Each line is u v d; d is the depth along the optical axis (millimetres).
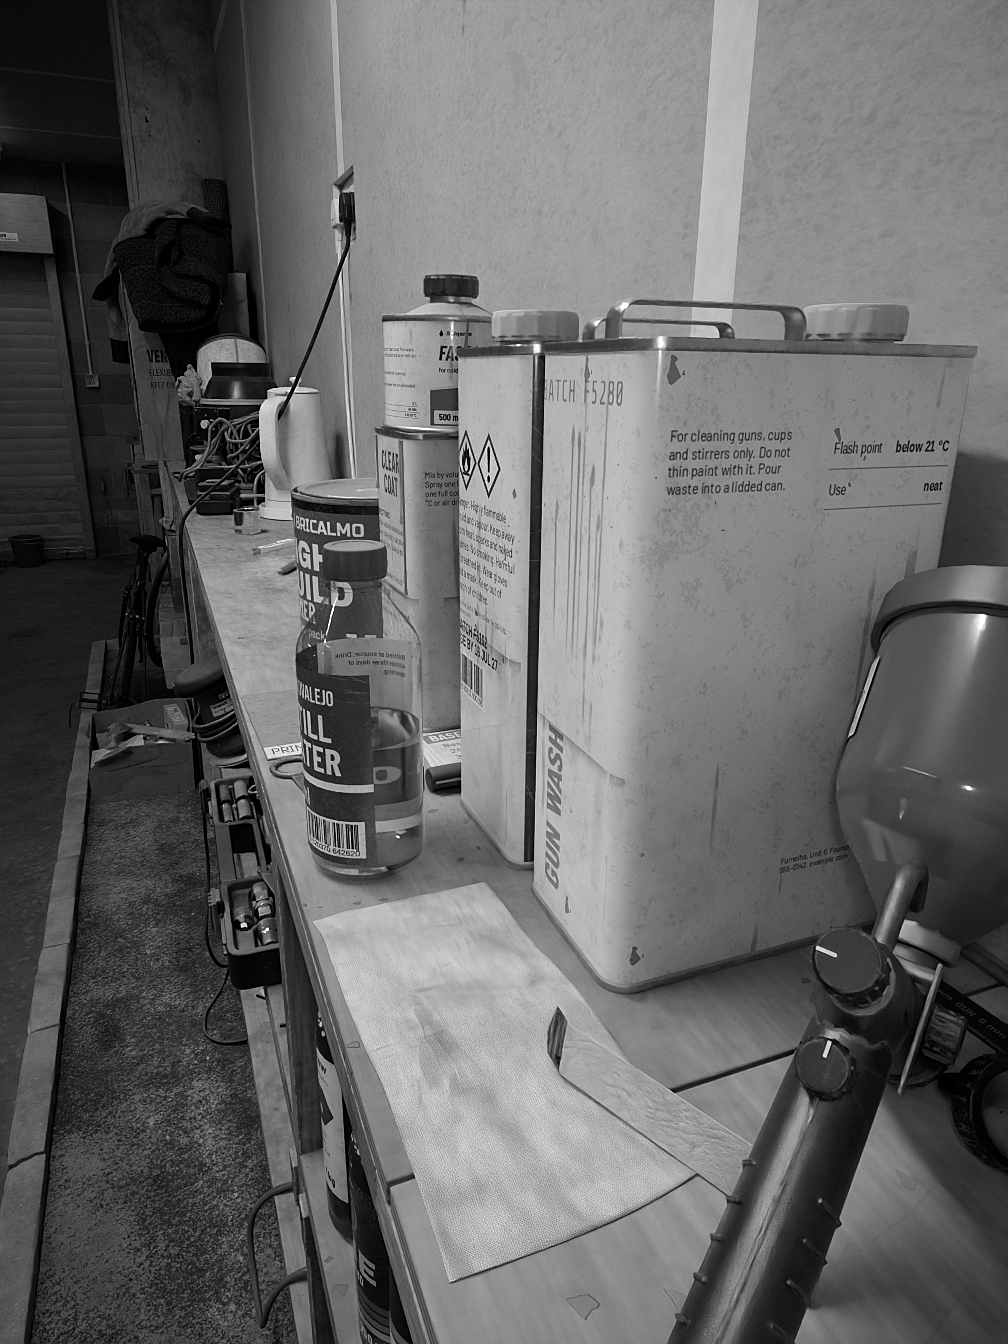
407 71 1170
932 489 395
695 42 598
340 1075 406
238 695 797
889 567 399
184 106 3155
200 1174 1556
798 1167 236
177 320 2582
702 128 601
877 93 461
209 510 1773
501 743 514
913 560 403
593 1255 294
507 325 462
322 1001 441
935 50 426
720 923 428
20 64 4077
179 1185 1535
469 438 506
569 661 418
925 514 398
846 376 360
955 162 423
